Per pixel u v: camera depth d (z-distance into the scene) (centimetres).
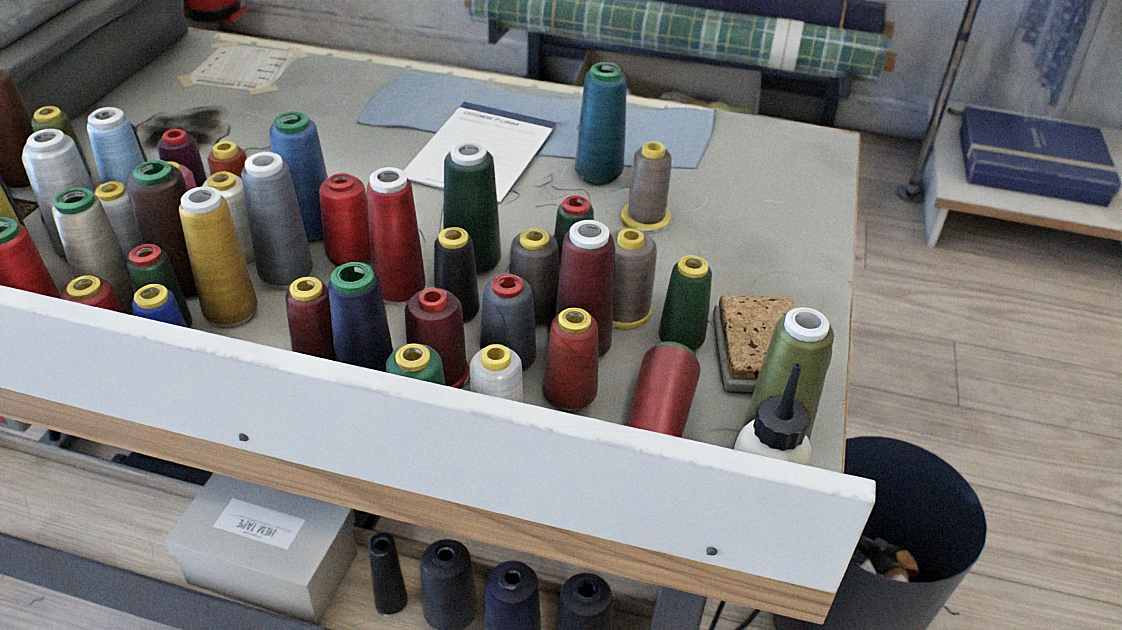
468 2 209.5
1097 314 189.7
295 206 72.3
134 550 105.1
